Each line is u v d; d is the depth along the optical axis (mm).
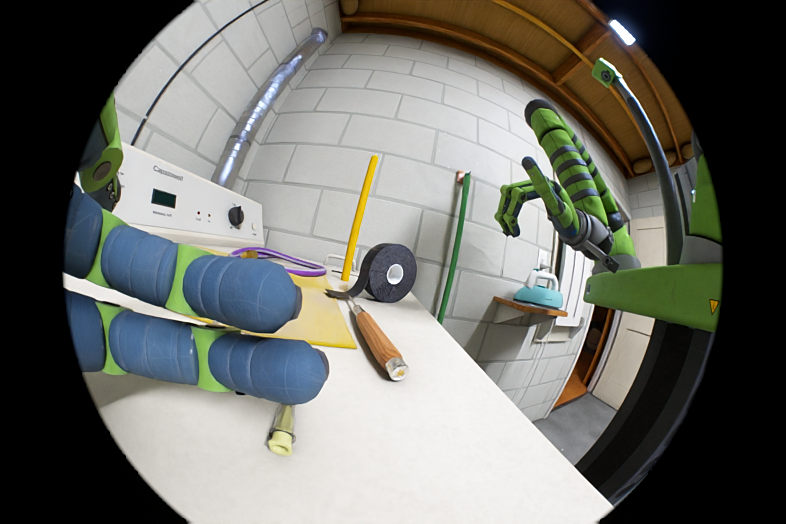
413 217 679
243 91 348
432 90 665
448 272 654
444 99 670
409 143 668
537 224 724
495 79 686
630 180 780
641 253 691
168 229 187
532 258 723
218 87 231
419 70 654
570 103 716
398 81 650
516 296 598
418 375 89
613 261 133
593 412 612
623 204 826
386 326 160
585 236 177
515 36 400
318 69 614
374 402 62
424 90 662
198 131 268
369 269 228
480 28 458
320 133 639
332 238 660
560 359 776
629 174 773
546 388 778
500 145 697
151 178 116
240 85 314
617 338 834
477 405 65
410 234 681
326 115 636
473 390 78
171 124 150
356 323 151
